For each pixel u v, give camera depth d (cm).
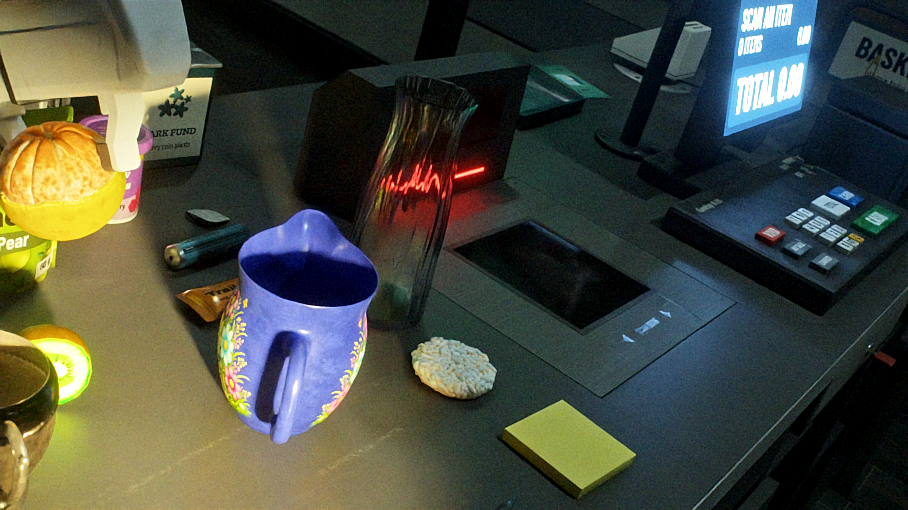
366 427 74.2
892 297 123.9
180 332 77.9
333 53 408.3
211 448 67.8
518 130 138.8
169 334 77.3
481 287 97.4
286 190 103.7
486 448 76.0
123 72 56.1
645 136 152.0
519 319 94.1
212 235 87.5
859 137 156.7
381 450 72.4
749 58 123.1
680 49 173.9
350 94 97.7
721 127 120.8
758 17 122.4
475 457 74.7
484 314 93.1
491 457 75.2
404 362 82.8
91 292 79.2
